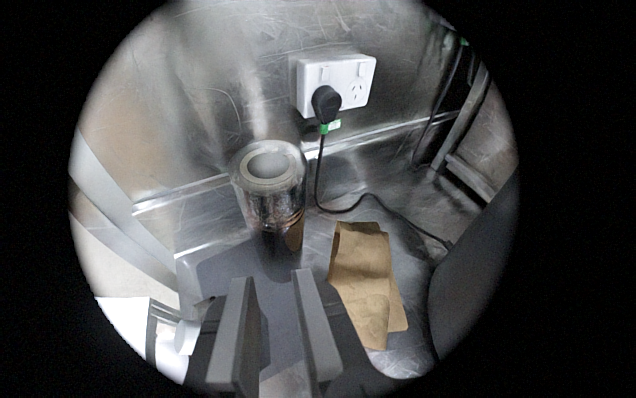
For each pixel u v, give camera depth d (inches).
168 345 29.72
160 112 8.82
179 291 13.37
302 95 10.52
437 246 15.48
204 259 15.08
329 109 10.28
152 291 44.80
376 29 10.18
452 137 18.46
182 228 13.45
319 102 10.01
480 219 9.13
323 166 15.21
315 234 16.52
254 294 2.60
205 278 13.94
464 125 17.05
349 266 14.26
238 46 8.34
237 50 8.44
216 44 7.92
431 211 17.90
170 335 34.29
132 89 7.60
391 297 12.94
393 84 13.57
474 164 17.98
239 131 11.35
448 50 13.17
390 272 13.74
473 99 15.23
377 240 14.98
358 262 14.40
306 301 2.05
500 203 7.50
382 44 11.00
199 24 7.11
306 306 1.98
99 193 10.04
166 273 18.01
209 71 8.57
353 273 13.72
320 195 17.88
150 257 15.50
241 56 8.69
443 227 16.68
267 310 12.56
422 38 11.64
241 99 10.13
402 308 12.45
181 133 9.98
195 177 12.21
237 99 10.04
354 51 10.69
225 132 11.03
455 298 8.69
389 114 15.62
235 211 14.56
